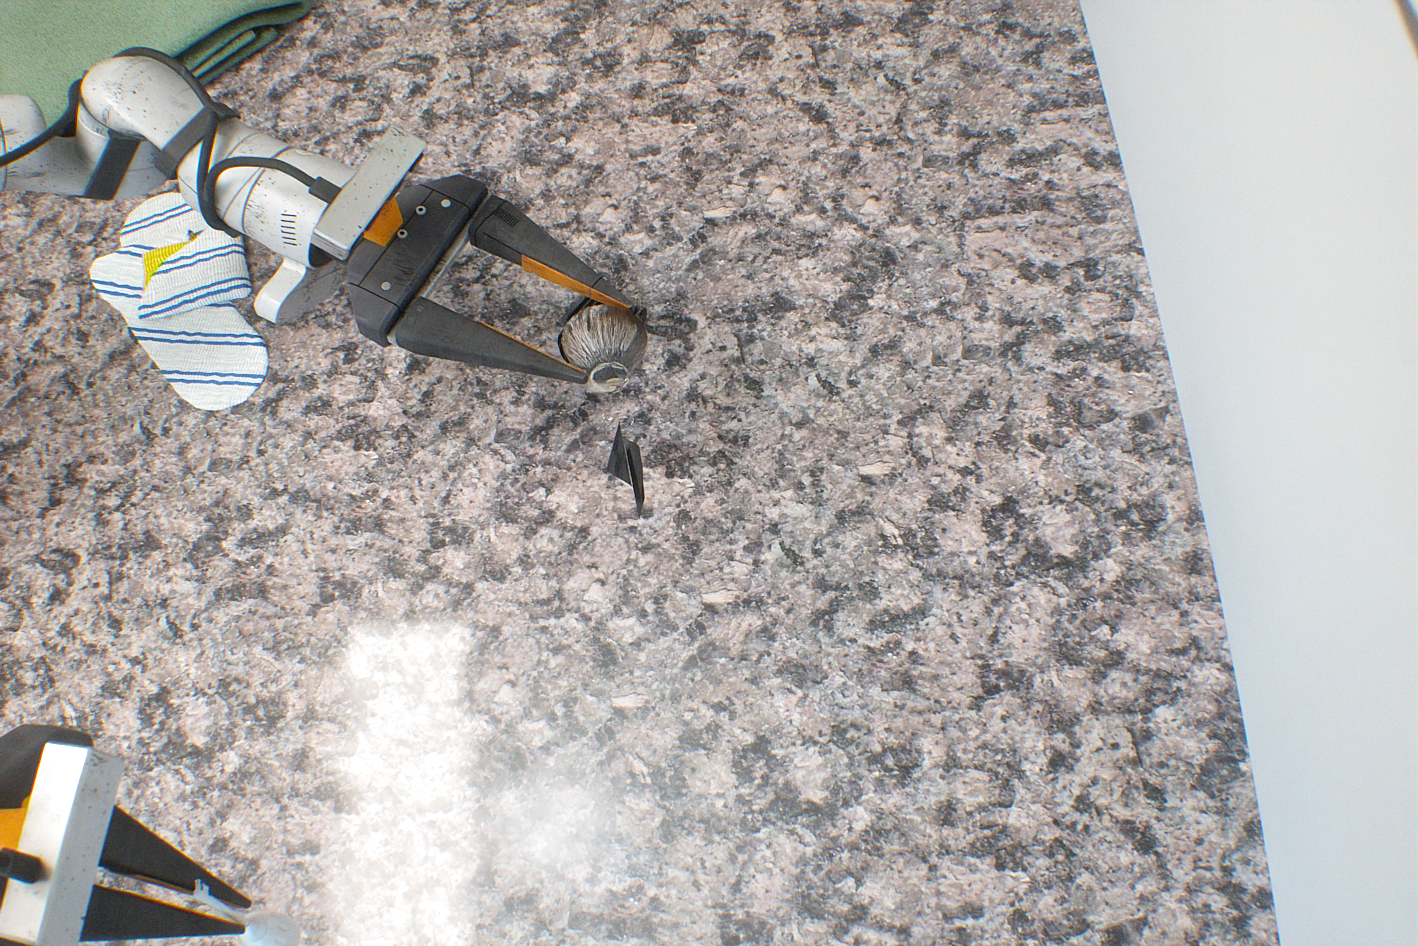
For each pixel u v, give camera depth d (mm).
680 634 1099
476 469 1188
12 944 672
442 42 1387
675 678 1086
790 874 1012
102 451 1267
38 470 1273
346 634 1150
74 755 647
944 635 1062
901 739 1036
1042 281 1163
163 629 1183
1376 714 574
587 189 1281
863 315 1180
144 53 1083
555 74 1343
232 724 1137
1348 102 467
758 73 1300
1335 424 578
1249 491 829
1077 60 1244
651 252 1242
